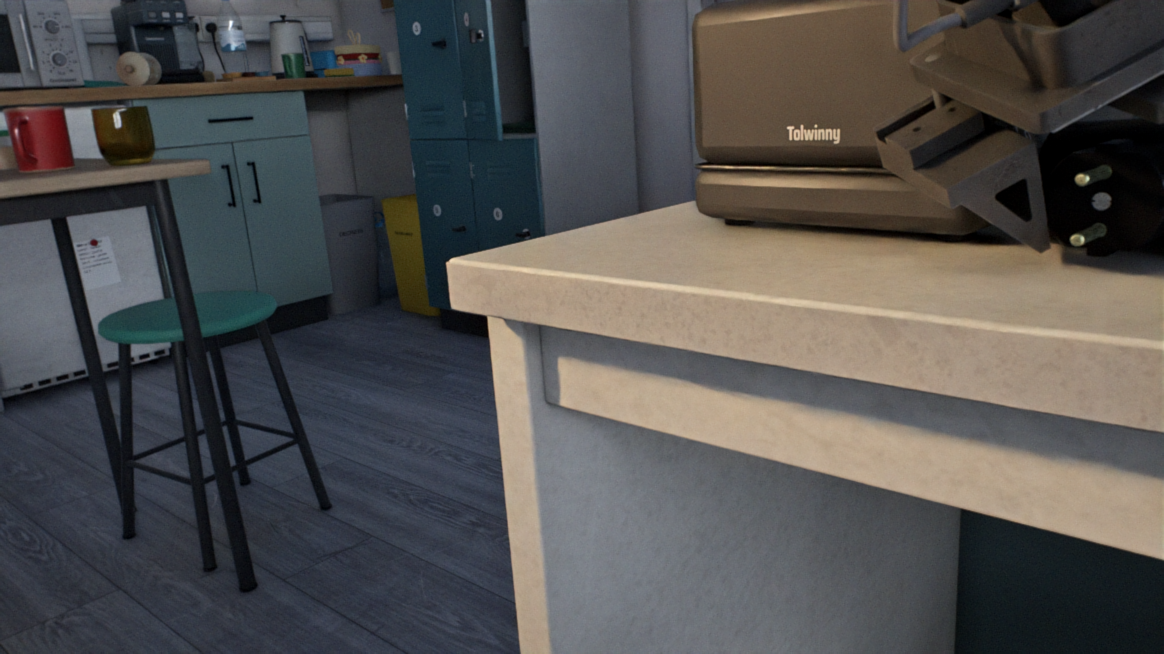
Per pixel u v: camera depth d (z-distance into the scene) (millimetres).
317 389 2635
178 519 1856
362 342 3112
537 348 424
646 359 382
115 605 1547
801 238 398
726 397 358
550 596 455
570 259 387
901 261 338
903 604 836
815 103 383
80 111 2686
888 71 357
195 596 1557
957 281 302
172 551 1723
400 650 1364
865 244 375
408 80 2936
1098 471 271
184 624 1475
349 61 3434
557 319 368
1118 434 265
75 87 2935
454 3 2713
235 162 3061
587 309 355
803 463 341
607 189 2888
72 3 3164
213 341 1851
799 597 670
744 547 598
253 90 3051
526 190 2692
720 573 579
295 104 3193
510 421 438
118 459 1860
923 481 310
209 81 3148
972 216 349
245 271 3133
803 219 403
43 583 1639
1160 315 248
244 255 3123
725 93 415
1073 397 241
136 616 1509
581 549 469
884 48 356
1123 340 231
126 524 1776
